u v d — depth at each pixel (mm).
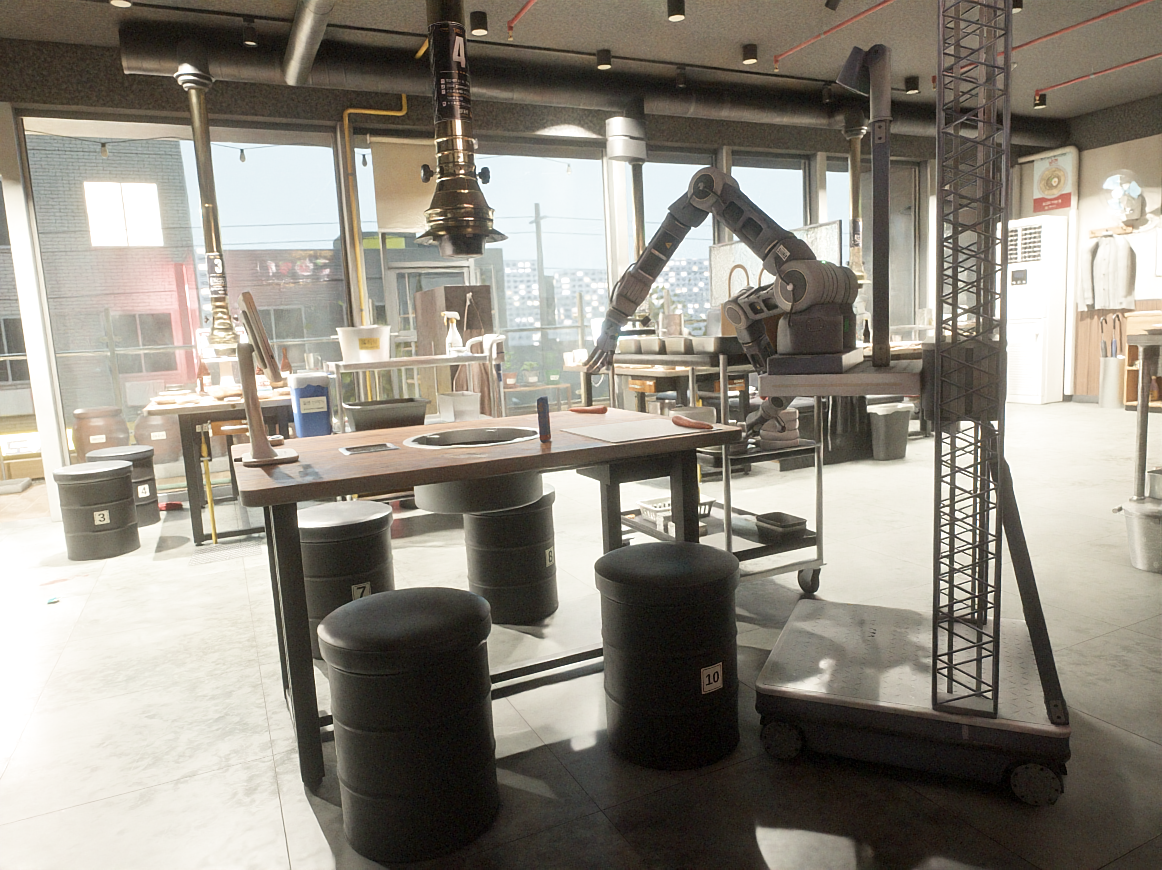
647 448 1872
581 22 4608
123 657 2556
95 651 2620
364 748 1464
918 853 1435
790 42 5124
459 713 1492
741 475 5028
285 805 1689
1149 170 6998
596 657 2311
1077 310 7720
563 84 5297
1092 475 4486
